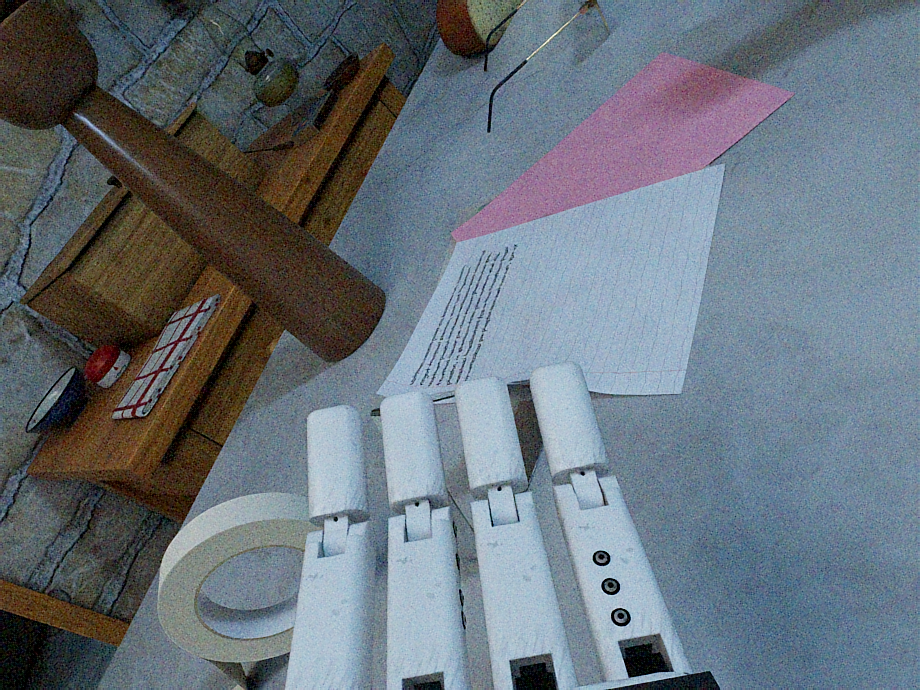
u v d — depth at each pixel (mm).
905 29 306
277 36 1707
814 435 222
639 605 113
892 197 256
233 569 425
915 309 223
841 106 305
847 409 219
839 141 293
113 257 972
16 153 1188
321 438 153
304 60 1769
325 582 130
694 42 430
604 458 142
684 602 218
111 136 384
